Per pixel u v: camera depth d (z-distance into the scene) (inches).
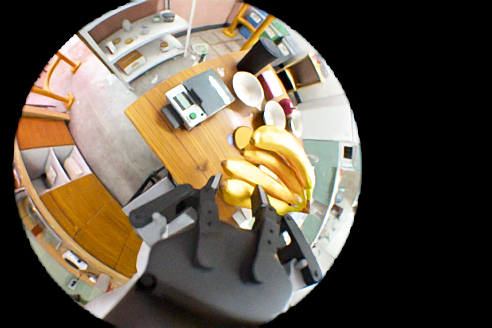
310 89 31.65
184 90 8.55
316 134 36.31
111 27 11.14
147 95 10.24
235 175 4.89
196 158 12.72
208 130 12.11
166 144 11.91
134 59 25.86
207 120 11.82
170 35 27.10
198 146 12.42
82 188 30.28
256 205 3.36
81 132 38.34
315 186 52.99
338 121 17.53
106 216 34.12
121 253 27.86
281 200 5.49
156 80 38.64
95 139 40.82
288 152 4.25
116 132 41.98
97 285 12.75
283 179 5.52
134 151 45.30
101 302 2.57
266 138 3.86
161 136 11.63
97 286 12.46
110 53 16.55
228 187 3.71
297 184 4.68
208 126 12.00
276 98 11.98
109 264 20.54
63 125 30.23
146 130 11.24
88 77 30.85
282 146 4.02
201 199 3.00
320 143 36.48
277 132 3.76
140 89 38.75
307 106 36.22
